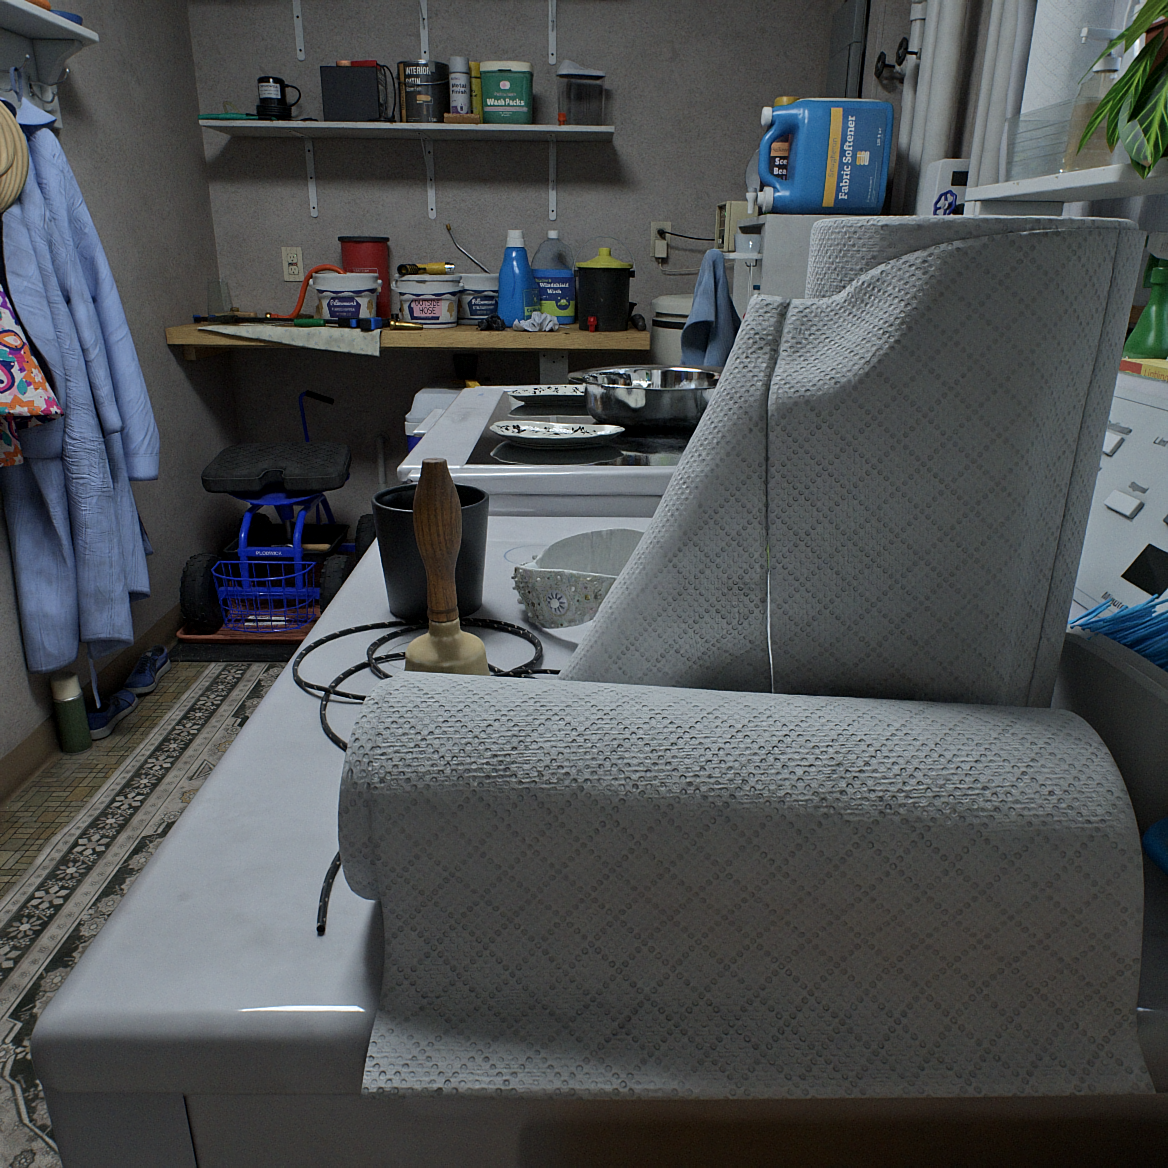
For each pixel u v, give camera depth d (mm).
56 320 1926
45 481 1995
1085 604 640
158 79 2769
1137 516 639
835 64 2763
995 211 1509
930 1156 350
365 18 2985
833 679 412
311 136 3063
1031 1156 351
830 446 386
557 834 335
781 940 336
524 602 690
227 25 2987
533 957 344
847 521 389
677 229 3218
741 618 411
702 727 348
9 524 2020
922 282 373
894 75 2511
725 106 3087
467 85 2888
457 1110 339
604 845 334
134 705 2460
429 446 1108
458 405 1401
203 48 3009
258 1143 344
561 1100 338
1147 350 1192
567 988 340
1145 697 421
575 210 3193
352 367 3367
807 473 391
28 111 1946
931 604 393
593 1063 318
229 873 408
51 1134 1282
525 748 344
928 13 2219
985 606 393
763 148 2175
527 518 954
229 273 3250
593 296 2855
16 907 1714
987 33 2108
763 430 398
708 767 336
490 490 982
